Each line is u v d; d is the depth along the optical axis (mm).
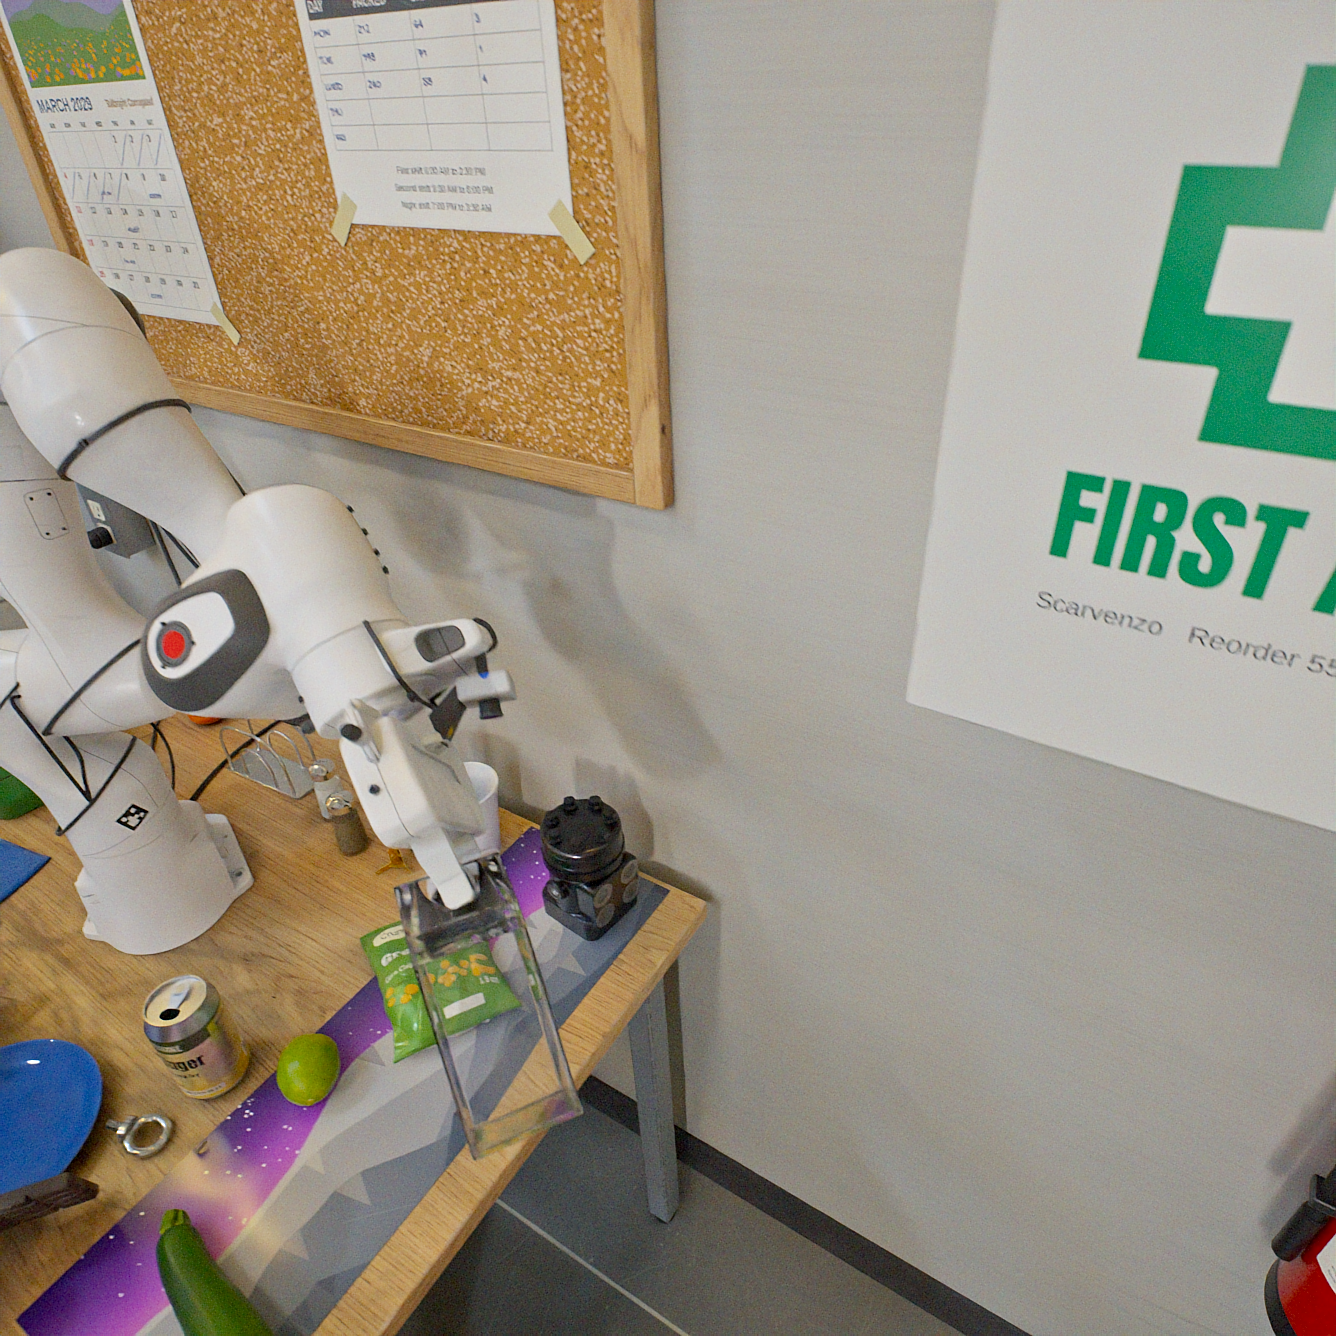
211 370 1078
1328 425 402
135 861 954
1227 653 477
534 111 675
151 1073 884
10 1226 742
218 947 1012
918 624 573
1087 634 515
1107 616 503
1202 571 463
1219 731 501
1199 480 443
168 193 954
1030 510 497
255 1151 814
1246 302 396
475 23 665
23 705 826
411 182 772
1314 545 429
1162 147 385
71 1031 926
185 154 911
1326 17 337
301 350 967
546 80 657
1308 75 348
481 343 823
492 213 743
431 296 827
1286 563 440
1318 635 448
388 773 511
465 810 625
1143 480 457
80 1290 722
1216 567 458
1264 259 385
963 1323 1274
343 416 972
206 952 1006
